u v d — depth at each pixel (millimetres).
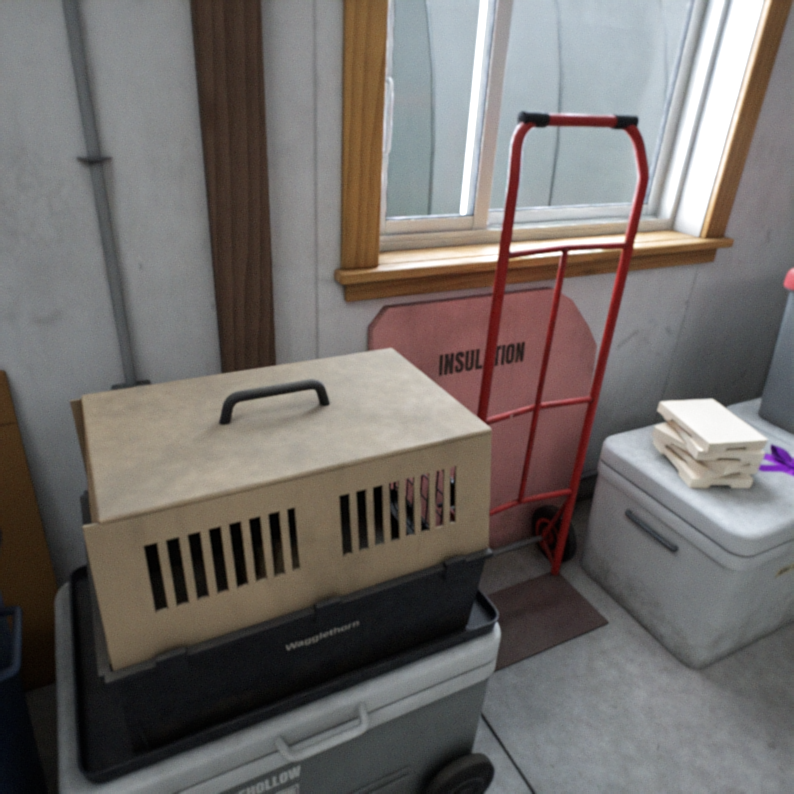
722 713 1403
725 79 1657
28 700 1348
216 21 1007
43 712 1325
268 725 881
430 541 889
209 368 1303
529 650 1526
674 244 1713
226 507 728
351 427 864
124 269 1144
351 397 944
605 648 1550
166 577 718
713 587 1391
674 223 1871
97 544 671
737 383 2237
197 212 1158
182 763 828
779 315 2169
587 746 1317
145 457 773
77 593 1071
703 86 1697
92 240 1100
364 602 873
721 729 1367
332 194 1260
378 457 805
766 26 1555
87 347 1175
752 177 1800
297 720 893
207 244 1192
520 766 1271
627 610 1657
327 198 1259
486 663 1055
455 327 1505
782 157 1821
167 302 1205
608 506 1648
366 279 1328
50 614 1323
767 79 1635
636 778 1261
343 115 1190
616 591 1682
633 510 1568
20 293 1085
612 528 1650
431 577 894
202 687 811
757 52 1579
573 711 1389
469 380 1584
